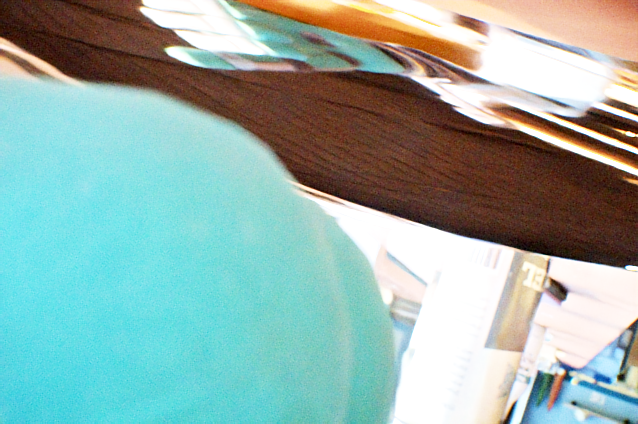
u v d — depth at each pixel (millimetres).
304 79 163
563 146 172
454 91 166
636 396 10916
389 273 11013
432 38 163
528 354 1686
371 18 161
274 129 169
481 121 168
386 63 163
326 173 177
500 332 544
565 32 168
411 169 174
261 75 162
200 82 163
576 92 169
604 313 1060
